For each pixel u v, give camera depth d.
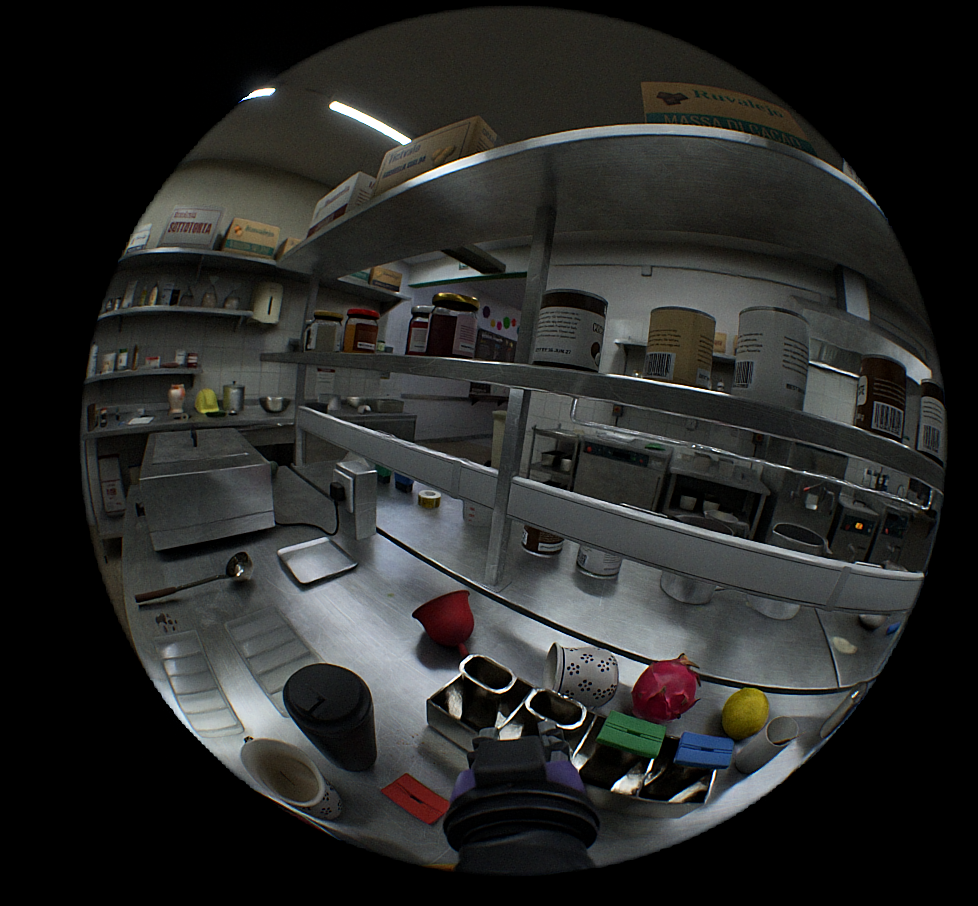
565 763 0.111
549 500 0.551
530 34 0.611
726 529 0.650
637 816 0.152
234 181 1.389
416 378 5.565
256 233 1.630
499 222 0.595
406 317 5.060
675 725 0.298
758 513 2.080
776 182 0.234
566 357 0.429
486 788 0.082
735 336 2.405
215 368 1.924
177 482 0.410
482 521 0.948
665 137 0.252
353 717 0.185
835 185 0.145
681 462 2.746
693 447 0.486
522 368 0.377
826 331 1.506
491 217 0.575
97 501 0.770
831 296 1.948
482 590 0.622
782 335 0.273
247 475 0.560
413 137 1.639
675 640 0.491
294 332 2.511
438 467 0.682
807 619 0.486
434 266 4.557
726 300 2.635
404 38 0.543
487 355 7.119
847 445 0.198
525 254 3.745
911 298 0.170
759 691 0.265
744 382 0.318
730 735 0.236
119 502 0.953
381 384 4.950
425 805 0.164
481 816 0.064
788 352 0.272
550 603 0.596
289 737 0.198
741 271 2.468
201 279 1.563
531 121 1.483
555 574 0.709
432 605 0.429
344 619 0.445
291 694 0.170
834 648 0.348
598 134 0.291
